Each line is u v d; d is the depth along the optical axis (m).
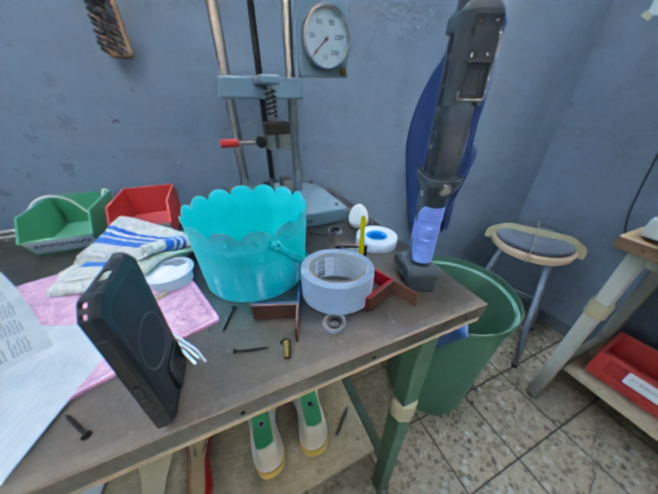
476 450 0.946
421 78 0.830
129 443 0.224
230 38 0.592
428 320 0.347
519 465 0.910
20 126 0.527
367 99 0.791
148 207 0.628
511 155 1.197
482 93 0.260
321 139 0.793
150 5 0.519
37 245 0.455
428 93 0.854
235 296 0.368
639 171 1.026
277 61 0.650
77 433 0.231
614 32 1.013
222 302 0.375
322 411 0.808
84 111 0.554
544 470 0.899
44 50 0.493
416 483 0.864
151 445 0.228
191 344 0.312
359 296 0.342
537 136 1.207
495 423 1.024
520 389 1.143
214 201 0.435
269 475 0.699
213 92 0.627
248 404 0.257
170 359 0.246
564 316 1.377
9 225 0.595
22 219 0.459
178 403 0.253
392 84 0.800
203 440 0.783
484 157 1.130
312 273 0.355
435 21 0.761
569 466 0.910
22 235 0.451
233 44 0.599
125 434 0.230
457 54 0.246
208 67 0.601
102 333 0.162
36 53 0.491
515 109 1.065
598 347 1.094
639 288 1.025
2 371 0.276
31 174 0.568
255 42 0.509
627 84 1.009
